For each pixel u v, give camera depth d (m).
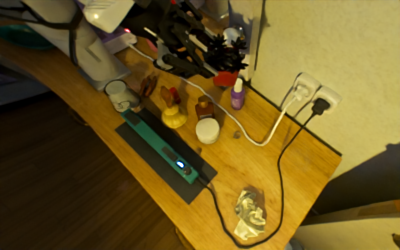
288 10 0.483
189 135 0.671
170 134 0.664
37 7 0.516
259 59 0.670
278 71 0.644
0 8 1.386
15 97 1.362
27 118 1.444
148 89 0.714
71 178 1.270
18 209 1.210
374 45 0.403
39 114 1.460
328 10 0.420
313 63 0.532
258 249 0.531
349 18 0.402
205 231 0.541
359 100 0.509
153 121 0.683
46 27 0.556
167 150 0.598
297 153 0.668
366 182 0.705
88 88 0.730
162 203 0.566
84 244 1.131
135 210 1.202
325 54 0.491
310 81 0.554
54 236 1.151
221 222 0.549
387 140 0.530
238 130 0.693
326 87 0.548
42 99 1.516
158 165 0.613
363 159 0.640
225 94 0.762
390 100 0.454
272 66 0.648
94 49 0.640
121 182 1.270
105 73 0.711
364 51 0.424
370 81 0.457
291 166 0.645
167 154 0.593
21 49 0.790
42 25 0.557
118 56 0.814
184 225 0.544
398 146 0.519
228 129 0.692
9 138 1.380
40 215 1.192
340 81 0.511
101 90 0.723
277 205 0.586
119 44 0.801
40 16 0.563
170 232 1.161
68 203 1.211
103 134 0.651
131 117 0.618
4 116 1.447
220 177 0.612
